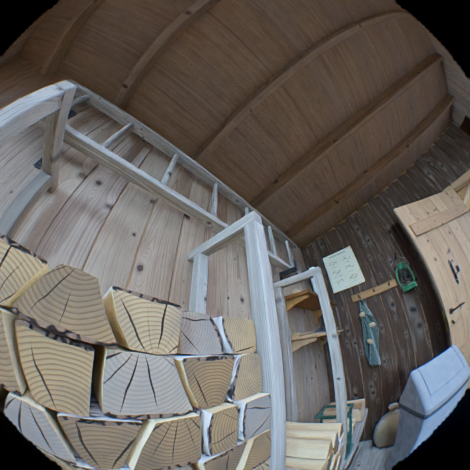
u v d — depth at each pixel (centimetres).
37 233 30.3
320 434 31.4
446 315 44.7
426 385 22.2
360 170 126.4
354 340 112.1
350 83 73.0
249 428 15.9
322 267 169.7
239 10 43.0
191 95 78.4
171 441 9.5
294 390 61.3
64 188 40.7
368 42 45.8
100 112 63.4
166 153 81.6
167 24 45.3
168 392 13.5
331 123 95.8
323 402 88.0
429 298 76.0
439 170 90.3
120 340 15.9
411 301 88.6
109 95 67.4
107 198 52.3
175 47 56.6
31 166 32.1
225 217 105.2
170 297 54.9
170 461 7.4
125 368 12.2
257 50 62.1
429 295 76.9
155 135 73.1
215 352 22.5
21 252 9.6
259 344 29.7
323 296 74.8
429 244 73.1
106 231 47.9
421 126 82.7
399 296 99.4
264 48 61.2
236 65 68.4
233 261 90.4
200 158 96.7
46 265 11.4
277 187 121.8
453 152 72.6
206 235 84.6
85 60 46.4
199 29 50.7
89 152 45.6
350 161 119.3
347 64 63.2
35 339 7.5
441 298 52.4
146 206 64.7
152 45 47.5
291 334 99.1
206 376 17.9
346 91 77.7
